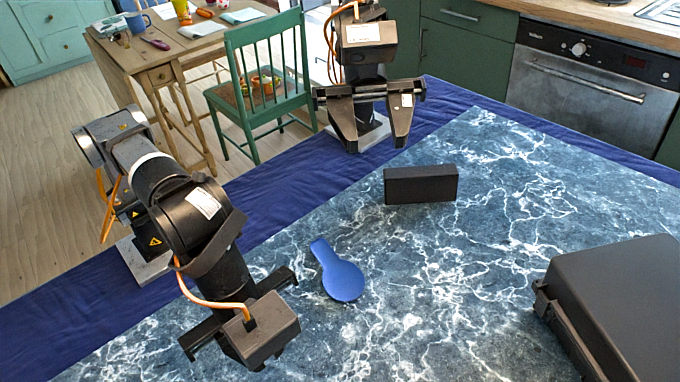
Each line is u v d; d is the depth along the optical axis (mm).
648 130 1445
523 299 762
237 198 1048
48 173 2630
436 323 744
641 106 1427
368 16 609
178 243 416
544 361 675
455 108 1255
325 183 1058
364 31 501
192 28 2131
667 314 583
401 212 956
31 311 849
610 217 884
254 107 2074
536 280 727
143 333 786
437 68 2116
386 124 1201
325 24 578
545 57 1622
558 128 1133
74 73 3770
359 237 912
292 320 434
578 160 1028
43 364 758
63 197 2432
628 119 1482
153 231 875
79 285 888
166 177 452
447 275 817
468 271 819
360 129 1174
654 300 601
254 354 416
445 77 2101
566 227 876
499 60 1807
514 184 987
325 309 787
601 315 592
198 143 2714
